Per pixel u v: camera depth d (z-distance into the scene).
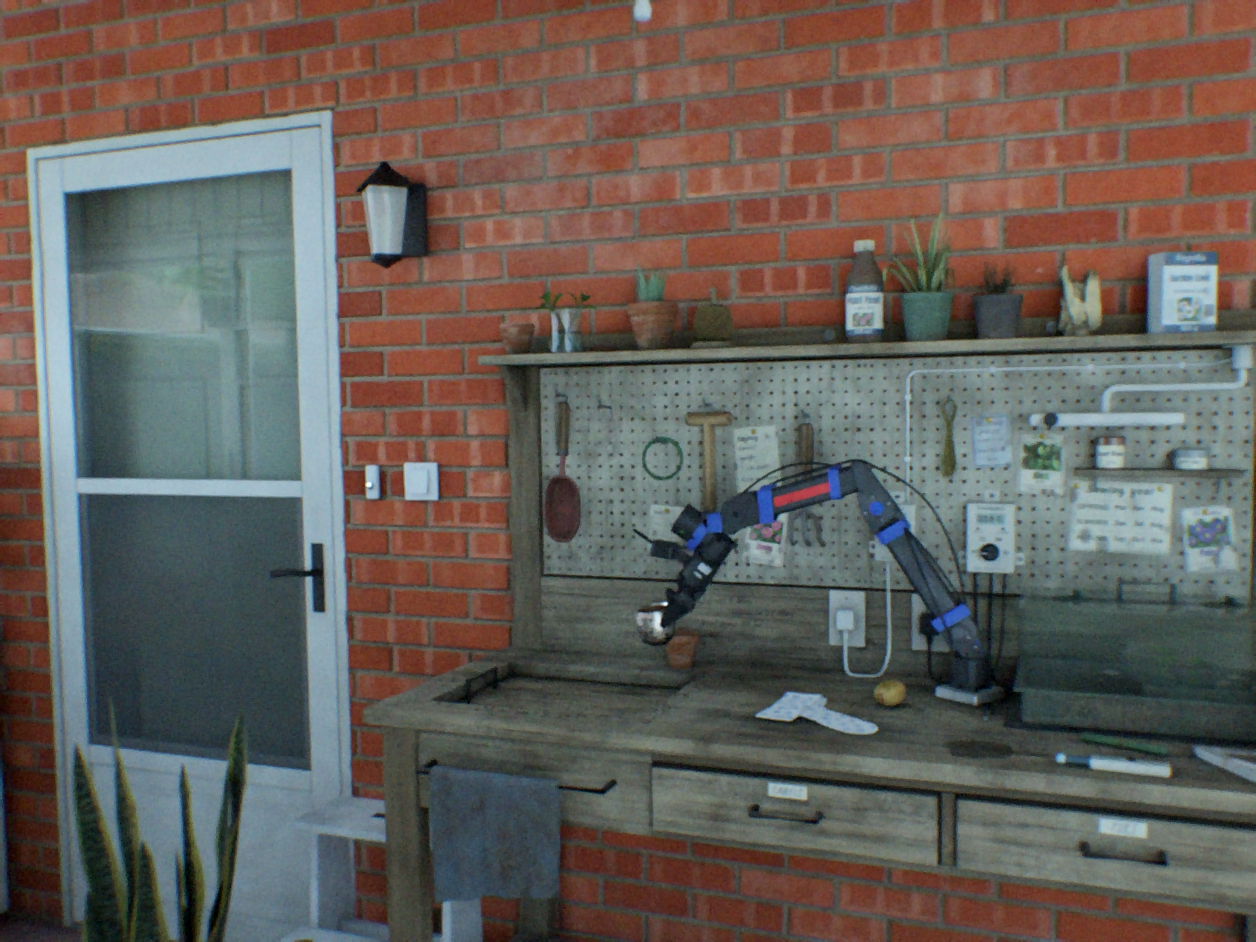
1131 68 2.080
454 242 2.600
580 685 2.321
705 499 2.348
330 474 2.766
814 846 1.778
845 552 2.287
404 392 2.673
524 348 2.449
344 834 2.511
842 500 2.282
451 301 2.613
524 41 2.506
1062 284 2.085
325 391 2.755
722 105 2.356
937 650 2.214
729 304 2.378
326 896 2.623
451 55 2.571
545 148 2.508
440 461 2.650
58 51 2.979
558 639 2.516
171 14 2.846
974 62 2.176
